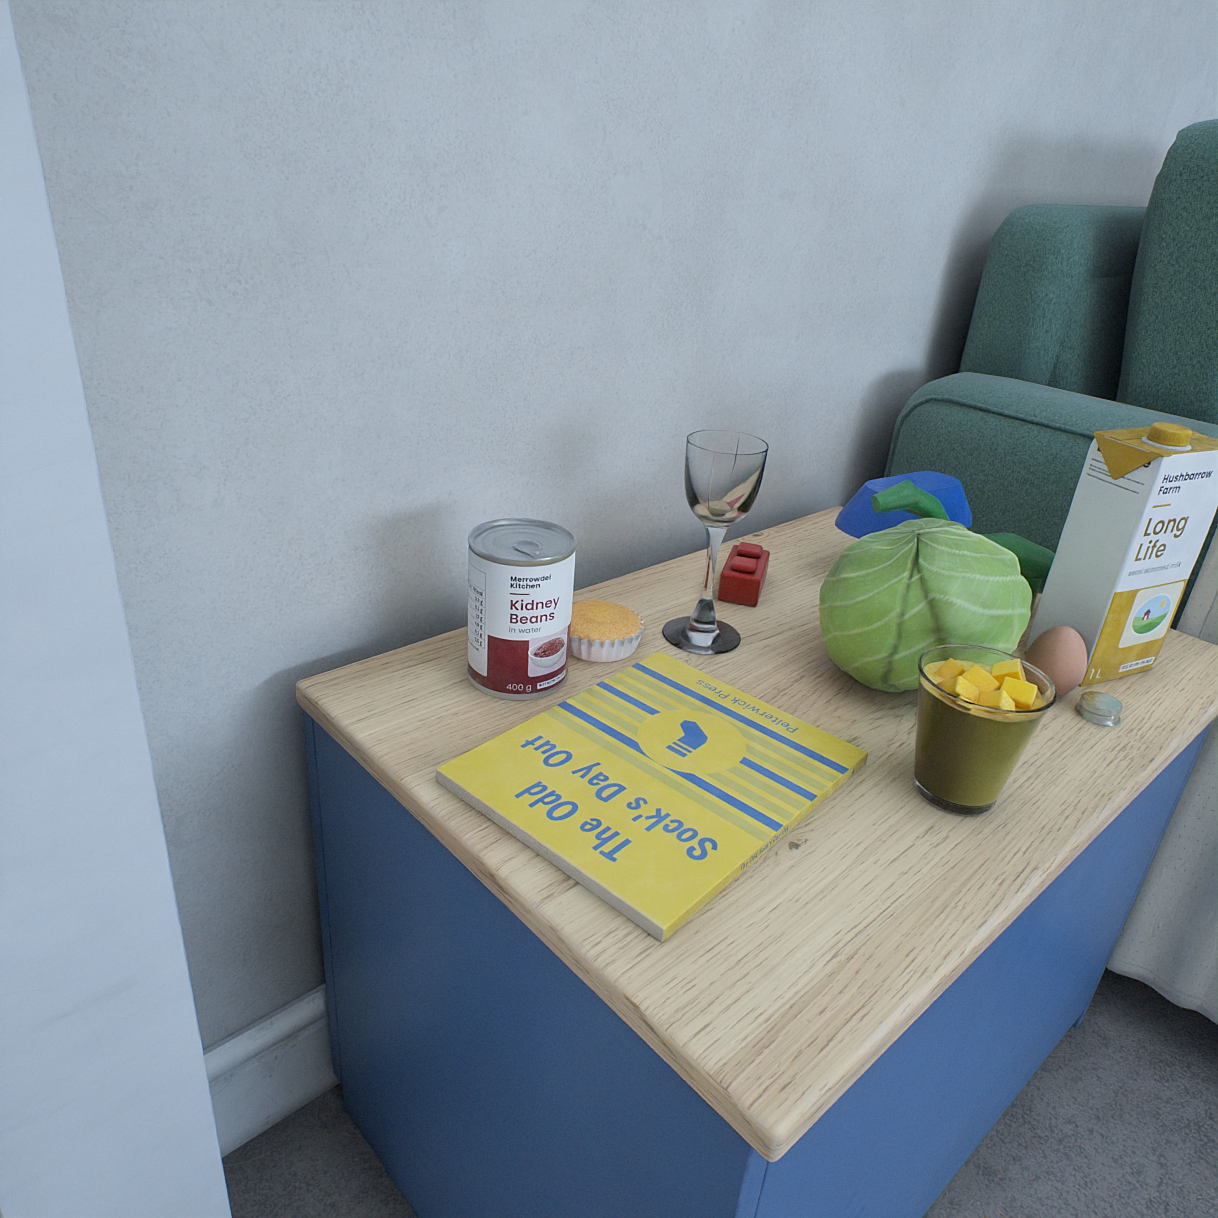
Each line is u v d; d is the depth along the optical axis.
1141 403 1.010
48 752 0.399
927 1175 0.722
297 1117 0.850
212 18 0.498
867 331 1.033
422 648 0.714
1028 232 1.021
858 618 0.655
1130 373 1.015
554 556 0.617
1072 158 1.201
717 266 0.832
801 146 0.847
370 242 0.604
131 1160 0.518
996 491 0.976
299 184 0.561
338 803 0.672
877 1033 0.431
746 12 0.744
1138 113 1.279
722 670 0.717
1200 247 0.936
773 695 0.690
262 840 0.729
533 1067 0.545
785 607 0.825
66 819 0.416
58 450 0.357
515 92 0.634
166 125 0.502
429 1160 0.722
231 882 0.725
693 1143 0.439
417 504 0.708
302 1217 0.774
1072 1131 0.895
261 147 0.538
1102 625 0.710
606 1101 0.491
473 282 0.668
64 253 0.493
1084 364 1.058
